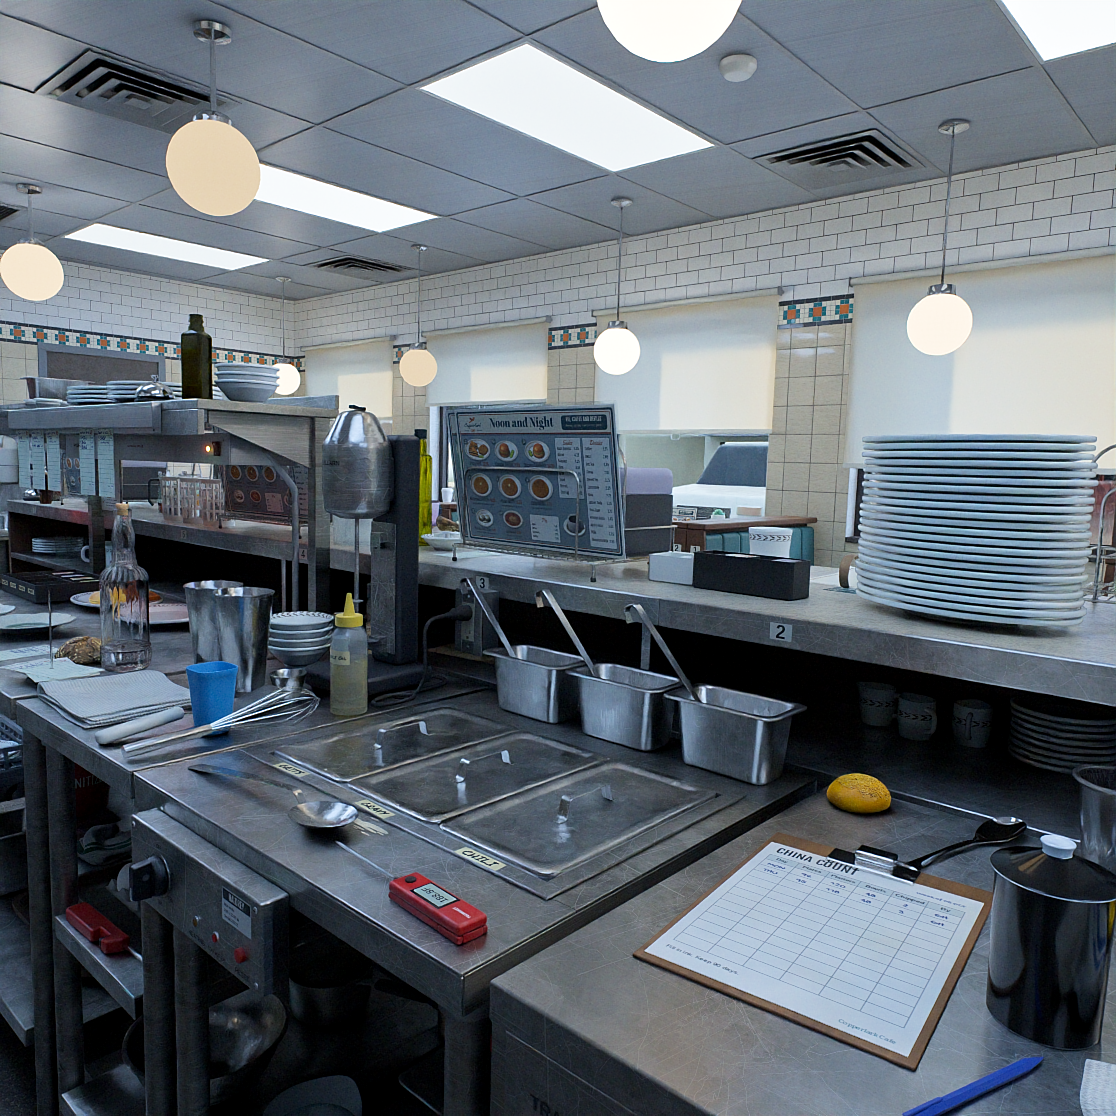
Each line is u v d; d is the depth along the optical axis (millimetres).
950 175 3579
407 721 1289
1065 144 3741
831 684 1592
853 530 4685
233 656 1517
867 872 898
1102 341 3771
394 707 1465
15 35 3028
